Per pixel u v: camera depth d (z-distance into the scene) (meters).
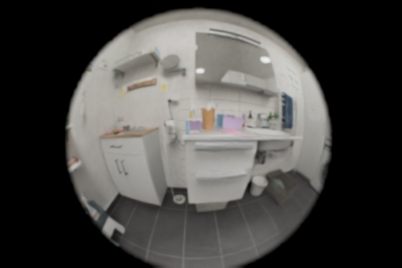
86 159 0.379
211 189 0.556
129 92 0.781
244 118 0.872
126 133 0.584
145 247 0.285
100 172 0.558
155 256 0.219
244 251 0.267
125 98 0.795
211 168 0.512
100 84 0.442
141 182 0.695
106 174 0.650
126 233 0.345
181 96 0.831
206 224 0.662
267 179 1.008
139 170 0.660
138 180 0.689
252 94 0.830
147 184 0.699
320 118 0.441
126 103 0.813
